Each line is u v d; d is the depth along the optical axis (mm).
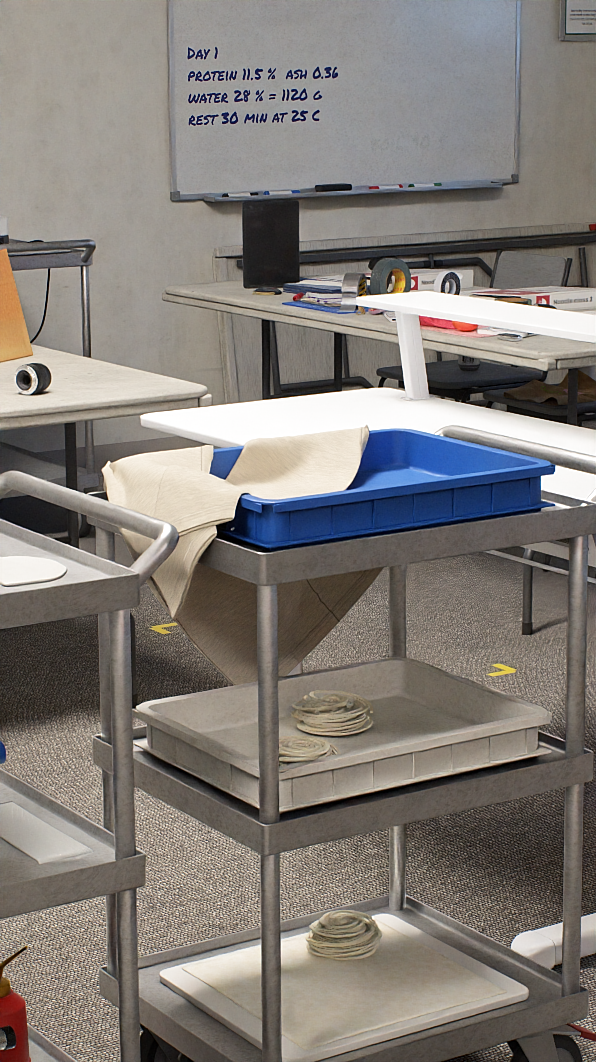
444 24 8424
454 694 3288
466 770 3055
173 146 7894
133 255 7901
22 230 7657
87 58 7680
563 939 3166
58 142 7675
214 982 3216
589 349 5515
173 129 7883
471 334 5764
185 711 3204
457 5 8441
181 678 5443
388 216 8449
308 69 8141
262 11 7999
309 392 7054
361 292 6348
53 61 7615
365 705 3225
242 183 8073
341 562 2825
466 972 3244
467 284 6832
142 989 3231
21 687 5378
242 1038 3071
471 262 8609
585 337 4019
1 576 2707
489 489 3006
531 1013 3125
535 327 4128
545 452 3203
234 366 8071
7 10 7496
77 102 7688
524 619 5800
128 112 7797
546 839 4343
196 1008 3167
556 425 4299
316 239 8295
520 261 7334
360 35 8235
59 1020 3564
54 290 7759
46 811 2937
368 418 4392
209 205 8030
